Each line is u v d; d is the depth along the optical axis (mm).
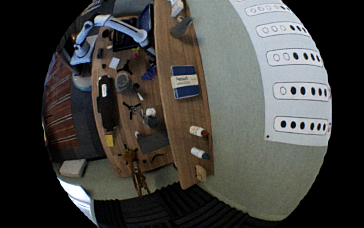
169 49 401
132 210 368
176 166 446
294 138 177
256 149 313
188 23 319
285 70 177
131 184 671
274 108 238
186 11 419
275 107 234
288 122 198
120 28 351
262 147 290
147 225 268
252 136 325
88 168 744
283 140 215
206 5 309
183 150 457
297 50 108
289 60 152
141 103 784
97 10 549
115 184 626
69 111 792
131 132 746
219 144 478
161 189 618
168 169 910
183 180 463
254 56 255
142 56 756
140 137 785
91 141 1046
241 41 272
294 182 132
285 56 159
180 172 452
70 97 794
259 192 281
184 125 455
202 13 353
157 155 841
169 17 382
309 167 83
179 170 449
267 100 255
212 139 510
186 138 462
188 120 464
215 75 418
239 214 286
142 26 646
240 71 318
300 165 134
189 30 449
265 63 228
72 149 781
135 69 738
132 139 750
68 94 757
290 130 192
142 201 469
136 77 749
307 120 132
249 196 327
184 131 456
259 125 296
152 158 829
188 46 450
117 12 544
